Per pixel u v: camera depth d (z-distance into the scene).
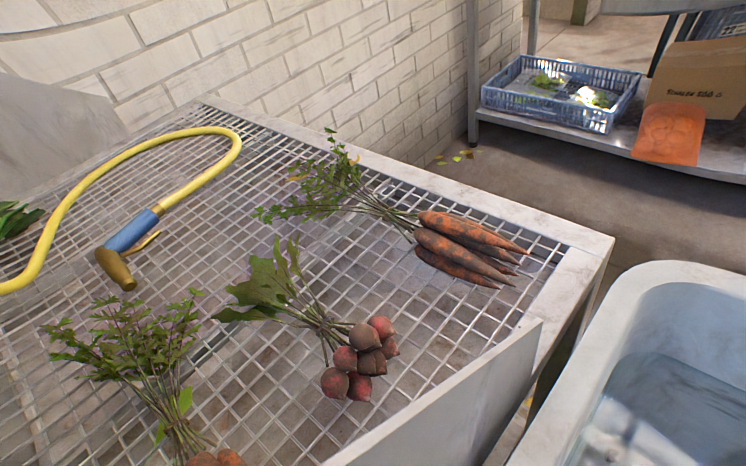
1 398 0.496
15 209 0.727
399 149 1.868
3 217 0.708
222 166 0.735
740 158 1.441
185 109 0.989
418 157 2.009
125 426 0.418
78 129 0.858
